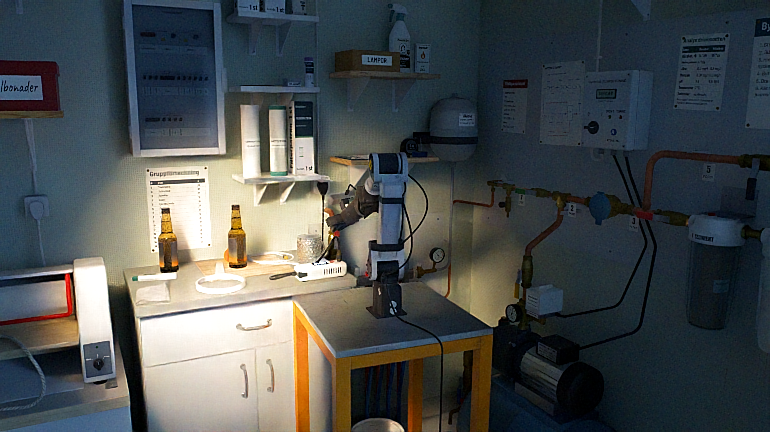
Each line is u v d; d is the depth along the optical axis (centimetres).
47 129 183.7
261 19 196.5
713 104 161.0
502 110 241.4
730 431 165.6
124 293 202.9
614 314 200.3
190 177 206.6
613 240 196.2
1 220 181.8
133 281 186.6
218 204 213.2
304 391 178.1
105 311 155.3
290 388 191.0
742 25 152.1
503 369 203.5
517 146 235.4
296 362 175.6
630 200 186.8
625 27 185.0
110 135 192.6
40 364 163.7
